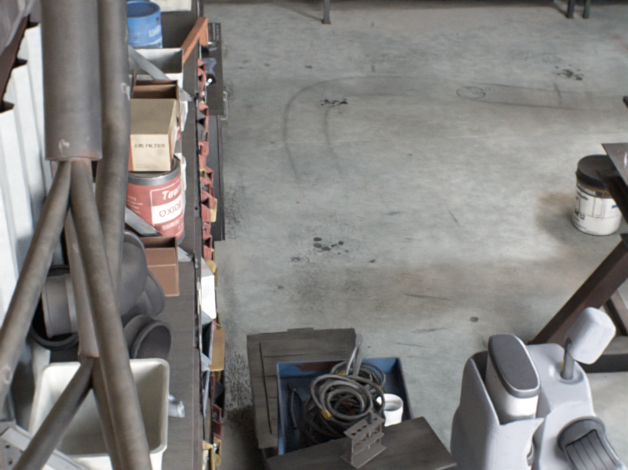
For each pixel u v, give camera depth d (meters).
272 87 8.184
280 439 4.452
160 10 3.891
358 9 9.441
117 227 1.367
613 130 7.700
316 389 4.240
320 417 3.812
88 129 1.079
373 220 6.707
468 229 6.639
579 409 3.572
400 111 7.894
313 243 6.493
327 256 6.384
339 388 3.850
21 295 0.981
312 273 6.243
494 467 3.576
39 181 2.801
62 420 1.095
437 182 7.087
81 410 2.343
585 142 7.552
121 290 2.425
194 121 3.560
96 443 2.350
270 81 8.267
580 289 5.388
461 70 8.469
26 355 2.515
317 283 6.165
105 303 0.979
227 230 6.592
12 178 2.521
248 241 6.501
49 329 2.378
